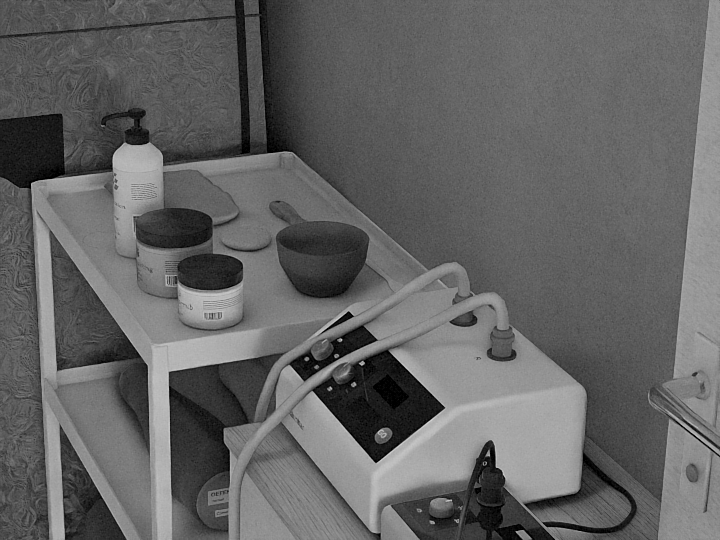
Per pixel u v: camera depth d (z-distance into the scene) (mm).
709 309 1681
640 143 2061
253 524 2197
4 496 3022
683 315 1724
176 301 2438
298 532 2030
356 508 2024
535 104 2280
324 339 2175
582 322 2243
